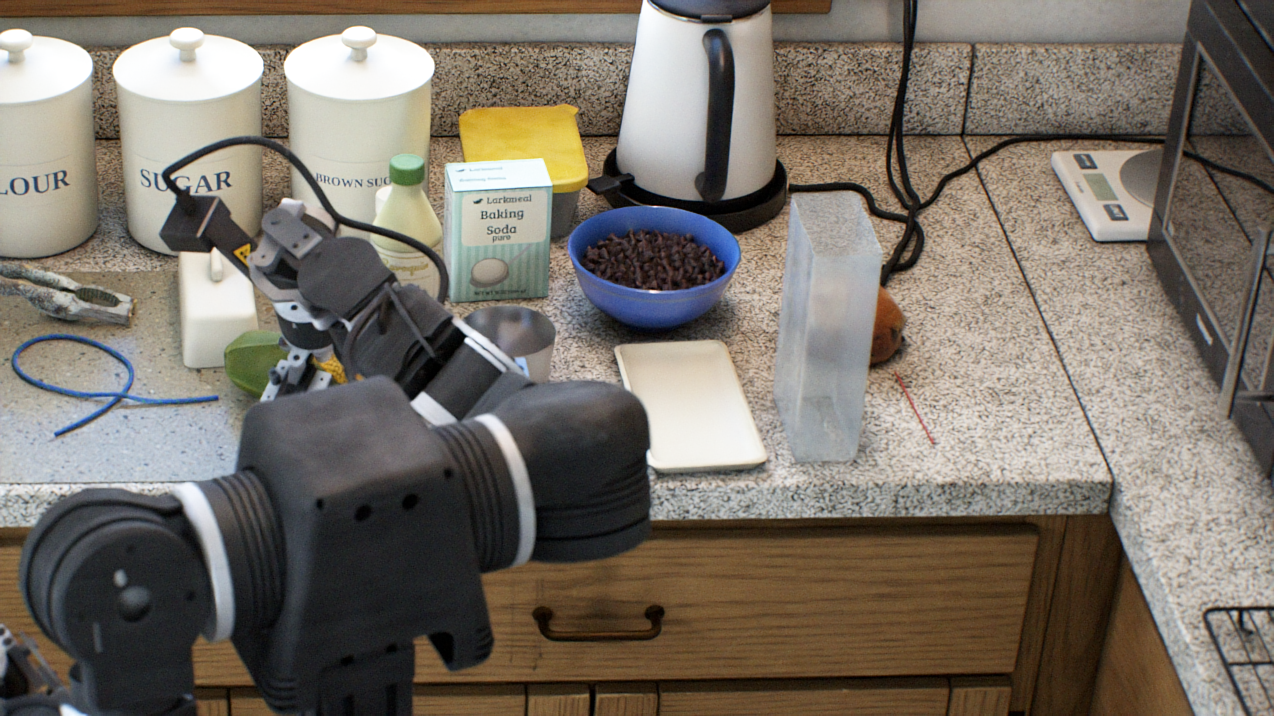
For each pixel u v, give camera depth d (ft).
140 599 4.838
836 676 7.198
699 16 7.482
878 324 7.116
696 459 6.737
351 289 6.027
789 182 8.093
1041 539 6.948
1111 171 8.068
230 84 7.374
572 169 7.670
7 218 7.512
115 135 8.252
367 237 7.600
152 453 6.746
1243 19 6.984
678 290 7.073
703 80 7.571
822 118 8.326
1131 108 8.350
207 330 7.045
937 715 7.212
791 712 7.181
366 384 5.098
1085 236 7.832
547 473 5.081
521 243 7.347
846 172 8.158
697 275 7.255
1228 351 6.922
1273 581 6.351
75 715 4.942
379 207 7.303
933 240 7.793
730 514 6.731
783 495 6.702
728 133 7.428
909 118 8.339
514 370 5.608
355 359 5.980
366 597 4.937
